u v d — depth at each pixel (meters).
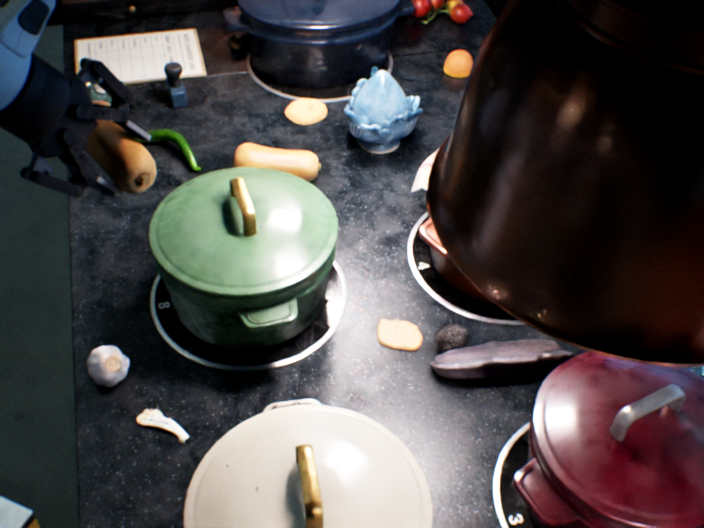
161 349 1.149
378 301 1.220
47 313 2.372
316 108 1.516
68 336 2.319
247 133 1.475
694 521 0.842
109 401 1.089
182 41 1.656
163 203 1.155
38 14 0.779
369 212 1.347
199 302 1.077
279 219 1.113
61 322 2.352
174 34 1.672
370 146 1.440
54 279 2.460
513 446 1.061
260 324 1.054
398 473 0.875
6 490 2.001
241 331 1.112
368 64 1.571
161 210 1.144
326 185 1.388
